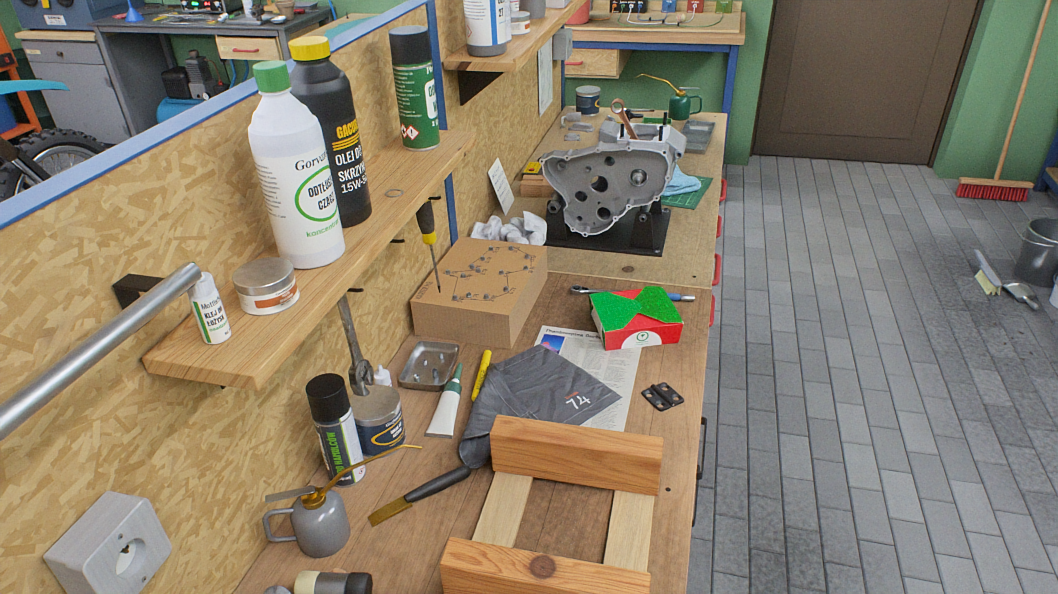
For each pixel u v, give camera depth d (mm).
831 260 3272
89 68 4482
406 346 1405
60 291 643
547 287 1569
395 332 1383
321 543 974
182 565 852
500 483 1080
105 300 693
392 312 1358
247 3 4215
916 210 3657
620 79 4156
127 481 749
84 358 566
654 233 1744
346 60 1081
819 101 4076
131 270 720
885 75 3907
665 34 3420
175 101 4617
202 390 849
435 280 1453
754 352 2719
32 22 4467
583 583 836
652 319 1364
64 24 4408
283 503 1058
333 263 892
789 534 2012
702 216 1828
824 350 2713
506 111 1932
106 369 704
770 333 2821
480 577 859
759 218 3652
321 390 1009
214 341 750
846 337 2773
